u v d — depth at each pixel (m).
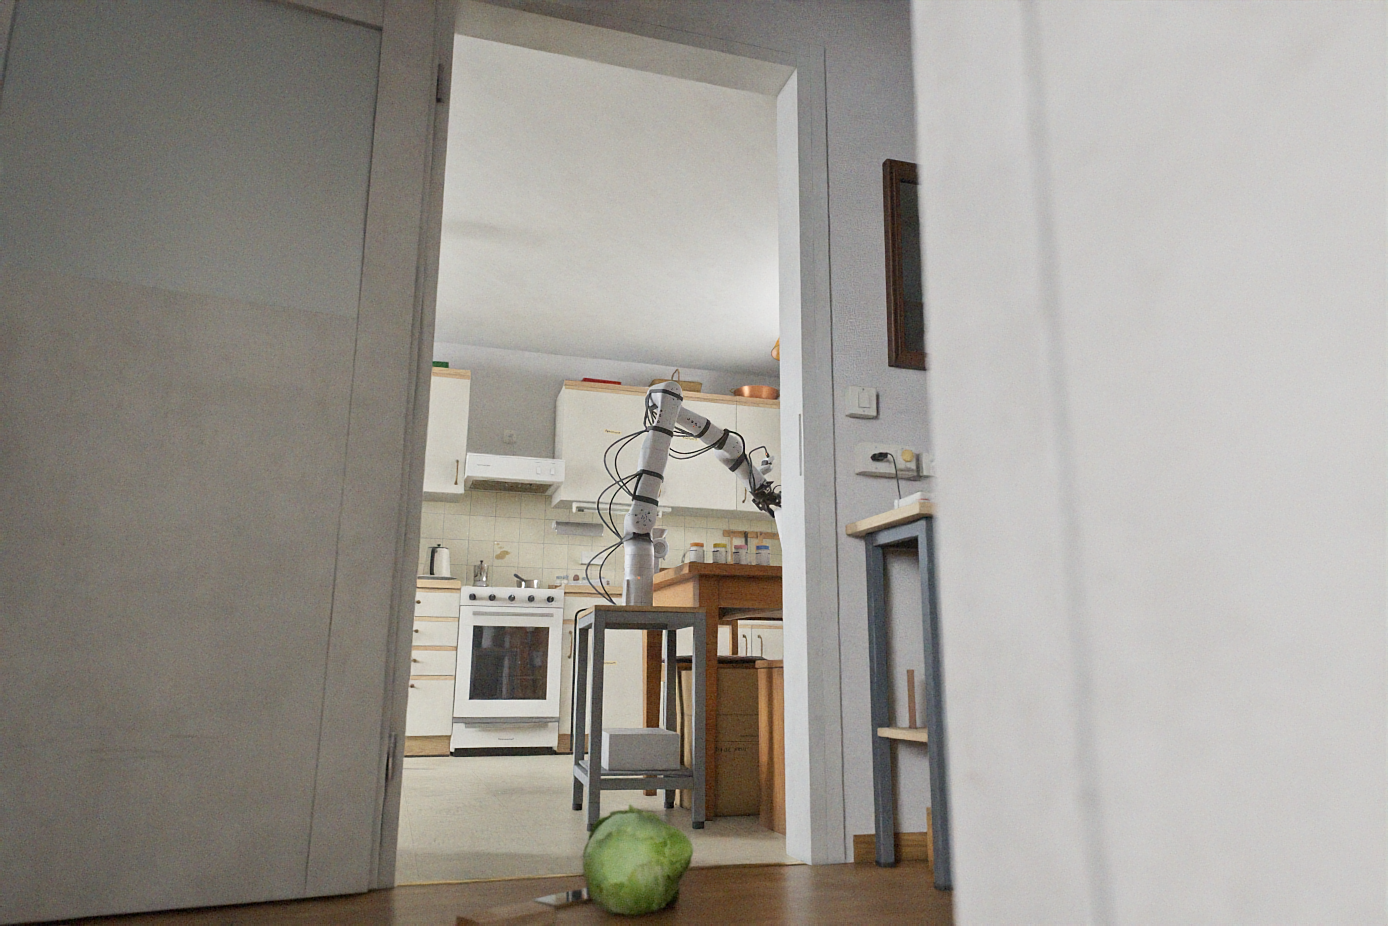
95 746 1.717
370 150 2.159
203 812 1.763
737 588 3.007
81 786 1.698
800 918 1.700
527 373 6.098
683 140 3.708
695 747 2.720
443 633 5.064
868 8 2.762
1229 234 0.479
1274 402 0.447
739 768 2.970
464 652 5.056
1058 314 0.666
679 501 5.868
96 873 1.683
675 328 5.701
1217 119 0.492
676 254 4.704
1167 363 0.513
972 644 0.709
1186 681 0.486
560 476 5.548
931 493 2.180
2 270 1.805
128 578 1.788
